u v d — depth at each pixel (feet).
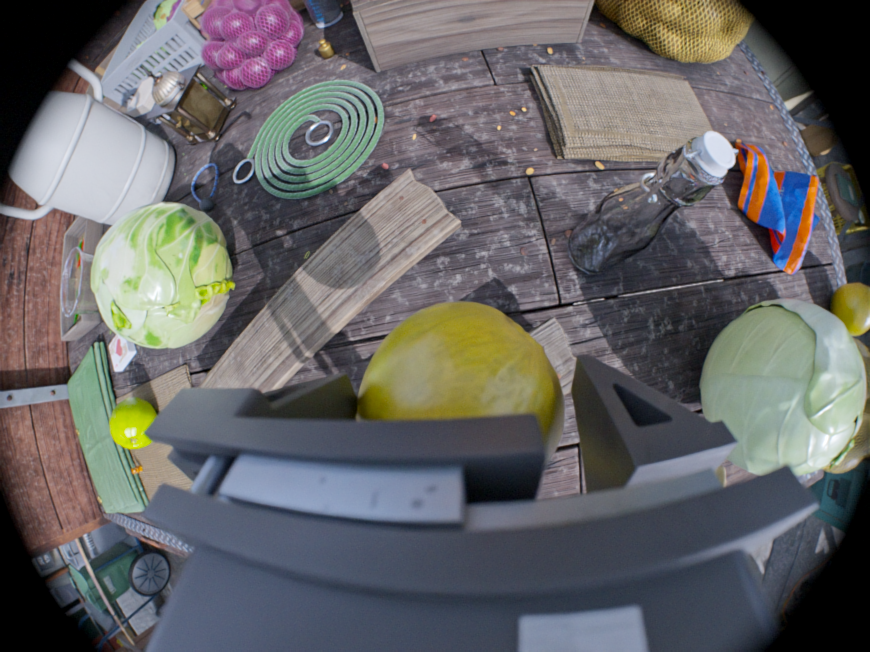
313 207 1.126
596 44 0.933
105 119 0.724
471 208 1.031
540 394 0.266
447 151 1.046
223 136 1.217
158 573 4.324
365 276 0.901
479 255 1.028
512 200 1.009
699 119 0.815
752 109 0.797
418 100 1.062
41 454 1.106
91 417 1.307
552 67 0.913
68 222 1.495
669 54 0.818
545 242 0.996
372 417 0.299
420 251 0.879
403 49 0.967
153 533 1.351
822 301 0.762
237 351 0.973
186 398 0.181
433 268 1.051
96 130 0.693
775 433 0.449
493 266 1.021
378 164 1.086
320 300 0.923
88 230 1.281
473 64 1.021
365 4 0.701
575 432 0.984
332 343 1.110
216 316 0.974
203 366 1.214
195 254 0.779
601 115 0.891
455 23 0.850
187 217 0.784
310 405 0.245
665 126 0.847
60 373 1.428
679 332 0.921
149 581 3.981
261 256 1.158
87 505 1.384
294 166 1.144
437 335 0.284
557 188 0.987
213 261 0.849
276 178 1.158
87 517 1.341
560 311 0.992
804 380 0.391
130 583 3.498
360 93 1.069
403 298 1.067
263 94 1.182
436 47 0.979
